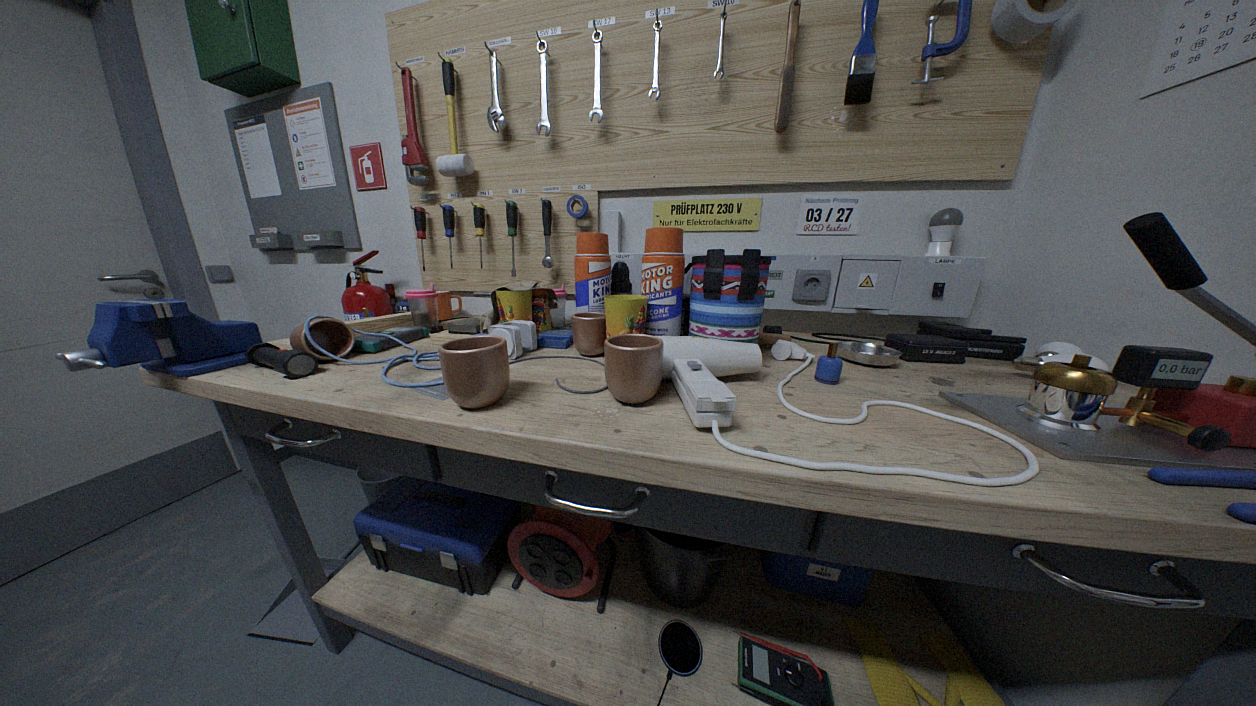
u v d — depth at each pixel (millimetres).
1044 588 274
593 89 745
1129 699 395
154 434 1121
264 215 1122
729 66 669
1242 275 335
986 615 626
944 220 628
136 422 1073
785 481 246
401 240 1020
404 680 694
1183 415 279
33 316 839
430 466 426
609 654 590
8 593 763
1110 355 466
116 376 1021
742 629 635
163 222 1053
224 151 1103
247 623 782
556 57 743
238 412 514
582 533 654
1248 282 330
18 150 781
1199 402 271
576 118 772
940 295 654
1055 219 555
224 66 849
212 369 446
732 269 453
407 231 1005
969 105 591
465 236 938
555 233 869
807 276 704
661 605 683
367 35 853
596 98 708
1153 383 271
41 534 857
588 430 306
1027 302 601
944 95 596
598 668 567
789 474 244
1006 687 565
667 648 597
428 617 644
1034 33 511
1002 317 651
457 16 767
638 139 753
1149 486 218
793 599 695
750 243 778
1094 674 439
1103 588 225
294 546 637
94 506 972
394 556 714
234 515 1140
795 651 565
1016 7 492
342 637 743
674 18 666
